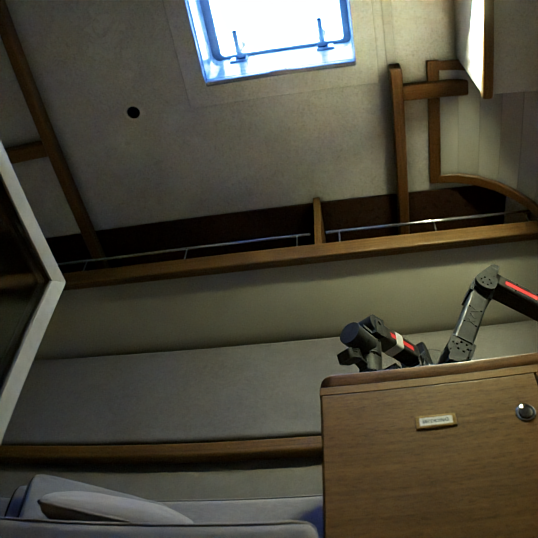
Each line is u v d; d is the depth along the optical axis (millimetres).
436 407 1021
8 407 841
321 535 1493
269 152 2230
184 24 1897
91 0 1843
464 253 2040
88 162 2279
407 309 2106
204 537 859
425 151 2196
